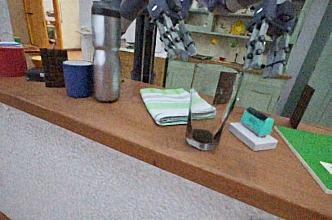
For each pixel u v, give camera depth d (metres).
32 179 0.699
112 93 0.476
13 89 0.494
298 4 2.193
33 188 0.724
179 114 0.415
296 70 2.437
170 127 0.405
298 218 0.256
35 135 0.579
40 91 0.505
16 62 0.580
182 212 0.419
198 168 0.298
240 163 0.314
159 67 2.761
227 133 0.412
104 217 0.572
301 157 0.342
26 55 0.932
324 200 0.258
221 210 0.371
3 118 0.629
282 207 0.261
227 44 2.655
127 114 0.439
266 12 0.402
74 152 0.520
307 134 0.441
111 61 0.441
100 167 0.492
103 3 0.389
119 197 0.502
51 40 8.455
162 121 0.404
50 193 0.675
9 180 0.802
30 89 0.509
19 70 0.593
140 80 1.161
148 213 0.473
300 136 0.426
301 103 0.478
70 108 0.430
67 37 7.042
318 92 2.027
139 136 0.355
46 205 0.727
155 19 0.490
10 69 0.576
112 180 0.489
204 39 2.762
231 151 0.345
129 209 0.502
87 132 0.386
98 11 0.392
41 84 0.558
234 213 0.360
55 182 0.629
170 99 0.533
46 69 0.517
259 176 0.289
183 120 0.425
